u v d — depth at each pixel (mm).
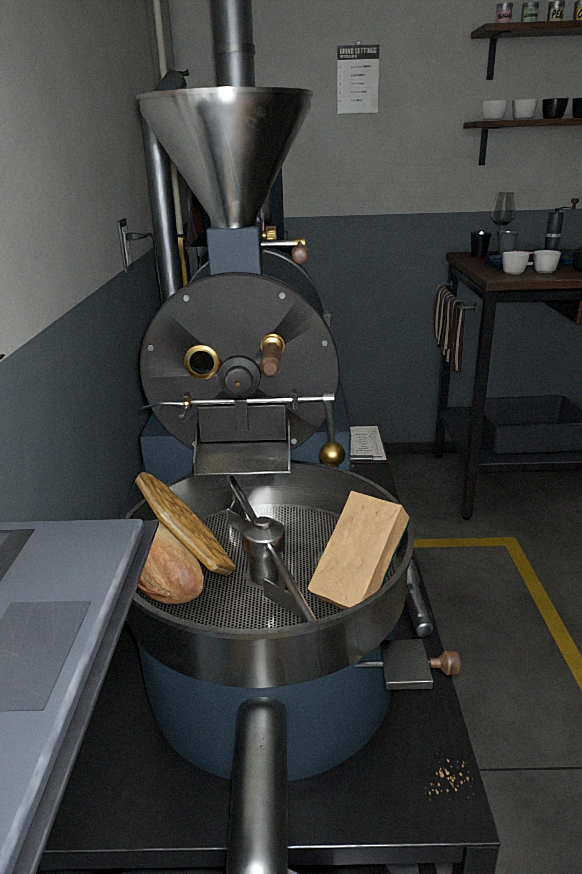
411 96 2237
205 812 777
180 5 2119
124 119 1527
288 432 1010
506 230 2437
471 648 1764
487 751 1468
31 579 445
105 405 1321
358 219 2419
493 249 2468
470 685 1645
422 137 2295
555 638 1789
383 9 2124
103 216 1341
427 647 1017
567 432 2276
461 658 1732
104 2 1388
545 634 1805
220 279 927
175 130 828
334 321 2594
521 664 1706
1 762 313
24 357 938
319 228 2434
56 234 1076
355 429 1779
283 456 1010
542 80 2215
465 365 2678
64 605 418
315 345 971
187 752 834
